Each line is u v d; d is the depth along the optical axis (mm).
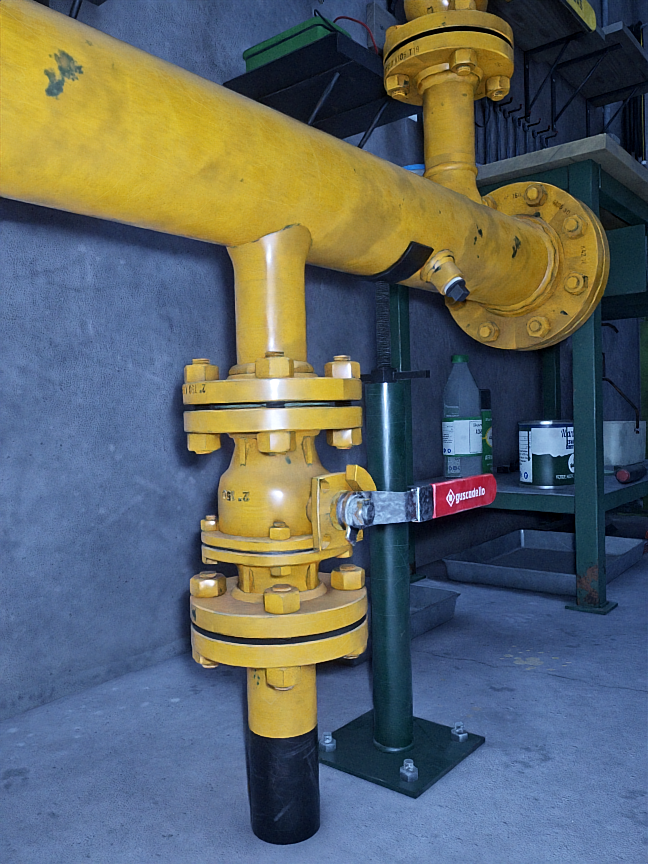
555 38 2013
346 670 985
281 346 581
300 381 539
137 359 1031
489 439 1602
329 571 1371
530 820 616
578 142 1186
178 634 1086
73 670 949
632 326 2902
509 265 857
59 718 854
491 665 988
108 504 992
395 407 723
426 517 593
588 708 839
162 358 1066
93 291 975
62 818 640
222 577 606
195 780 700
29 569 902
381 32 1481
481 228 790
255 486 566
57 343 934
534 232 926
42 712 873
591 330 1219
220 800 662
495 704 858
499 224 832
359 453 1448
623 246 1526
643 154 2761
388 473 724
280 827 591
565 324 946
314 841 595
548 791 661
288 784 590
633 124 2689
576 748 742
